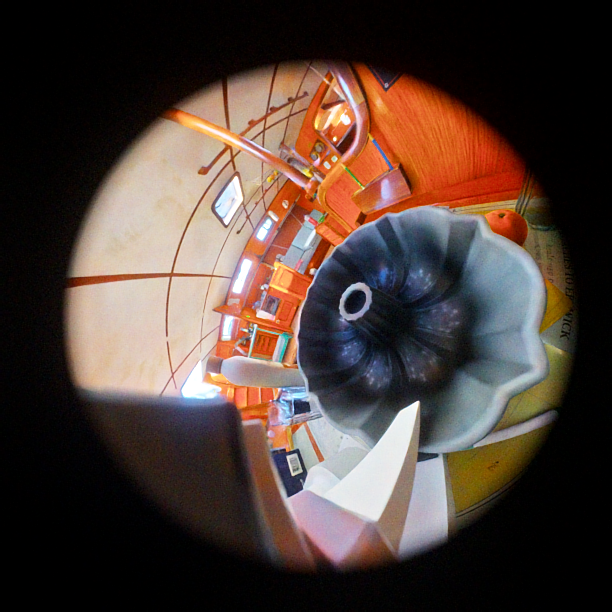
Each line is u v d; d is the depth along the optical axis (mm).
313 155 862
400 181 114
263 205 1493
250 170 582
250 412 1437
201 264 841
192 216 400
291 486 100
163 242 277
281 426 323
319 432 182
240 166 440
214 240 872
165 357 517
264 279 2976
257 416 1547
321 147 700
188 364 973
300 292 2325
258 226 1825
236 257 1742
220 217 723
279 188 1492
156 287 343
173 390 587
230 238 1214
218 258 1176
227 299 2057
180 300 670
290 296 2653
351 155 107
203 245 725
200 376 1397
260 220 1772
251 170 593
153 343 371
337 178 180
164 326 497
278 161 153
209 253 904
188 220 388
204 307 1267
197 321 1137
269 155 132
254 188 913
